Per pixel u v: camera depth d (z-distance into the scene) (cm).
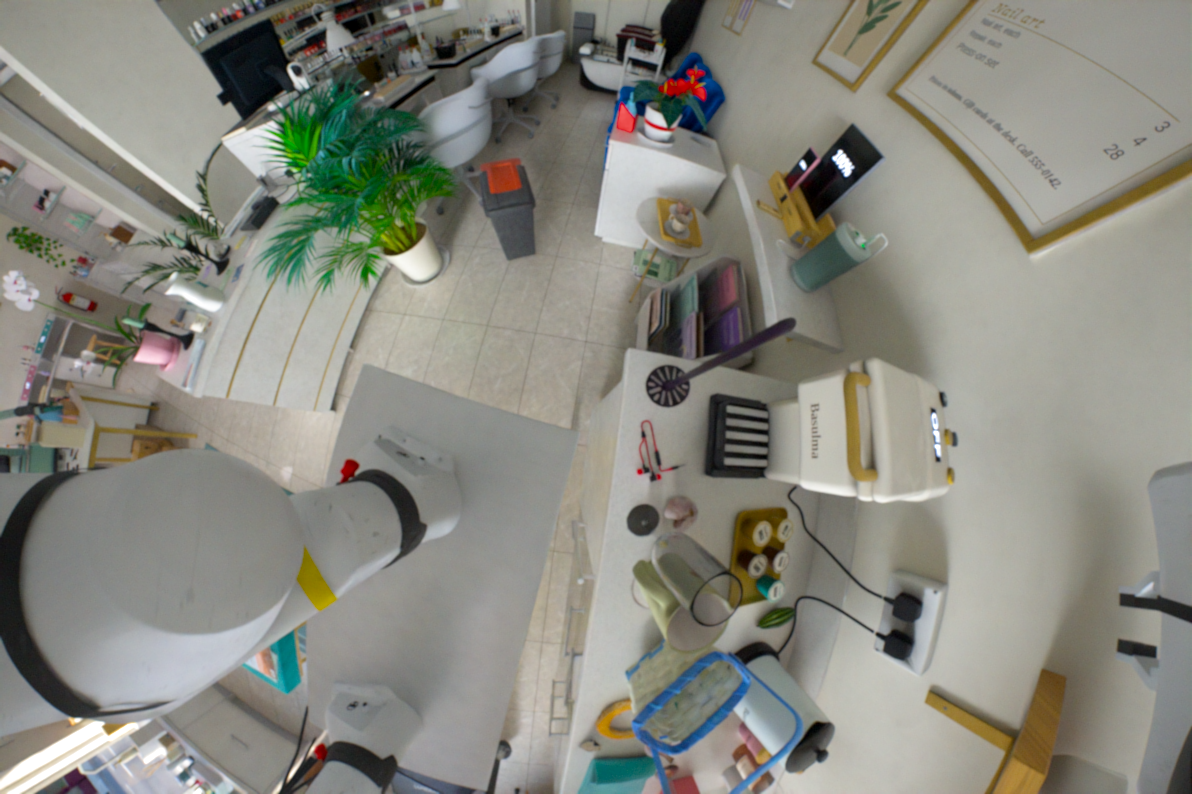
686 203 97.7
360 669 21.8
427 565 30.6
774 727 16.1
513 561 33.3
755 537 33.0
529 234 126.3
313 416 101.4
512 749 68.8
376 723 15.4
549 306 139.3
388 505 20.3
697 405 41.5
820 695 21.6
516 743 70.8
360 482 20.4
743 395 43.5
